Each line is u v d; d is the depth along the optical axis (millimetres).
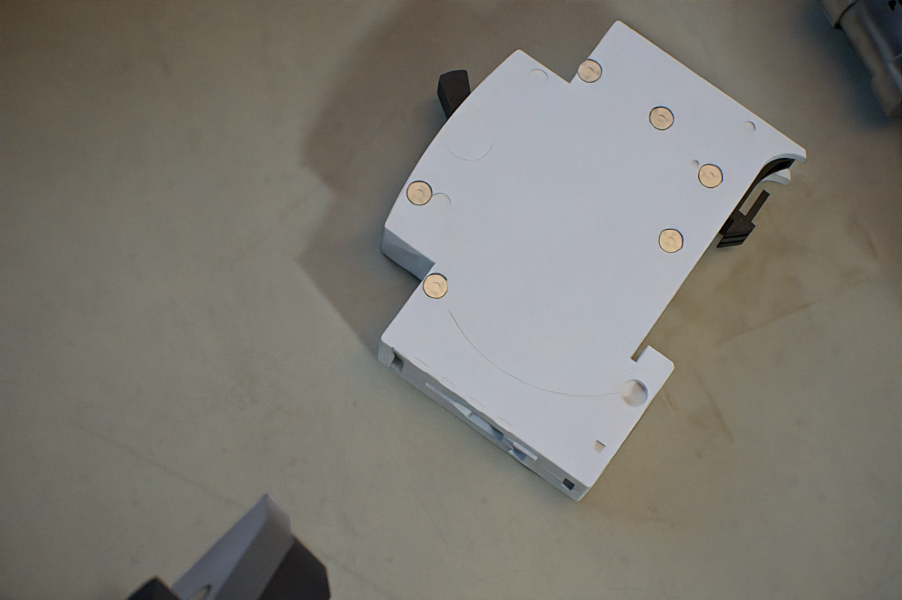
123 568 364
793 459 378
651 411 379
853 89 399
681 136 374
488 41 395
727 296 386
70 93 386
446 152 369
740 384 381
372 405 375
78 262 378
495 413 358
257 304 378
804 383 382
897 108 382
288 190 385
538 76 375
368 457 373
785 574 373
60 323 375
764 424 380
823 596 372
